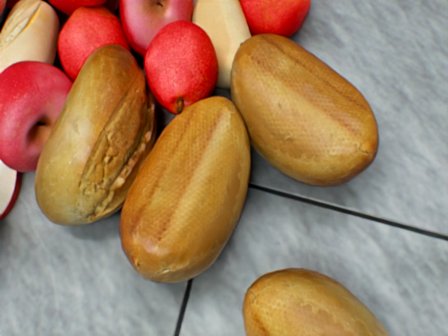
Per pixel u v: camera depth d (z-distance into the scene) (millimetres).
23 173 536
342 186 506
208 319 464
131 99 462
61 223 472
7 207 515
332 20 588
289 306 378
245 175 458
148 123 487
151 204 425
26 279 491
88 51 513
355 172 449
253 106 466
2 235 510
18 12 556
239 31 521
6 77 491
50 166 442
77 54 514
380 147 520
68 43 515
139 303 474
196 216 421
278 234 491
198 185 430
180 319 467
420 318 452
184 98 471
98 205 463
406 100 540
